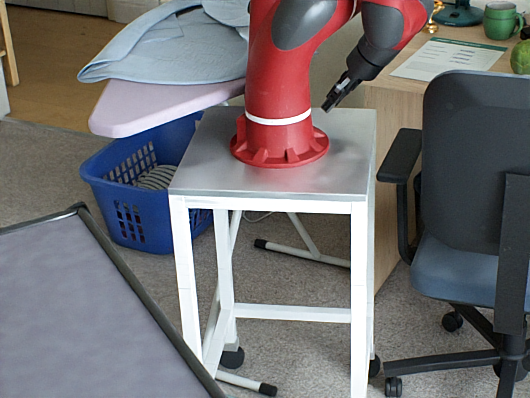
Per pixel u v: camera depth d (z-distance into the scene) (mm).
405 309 2817
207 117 2203
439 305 2827
